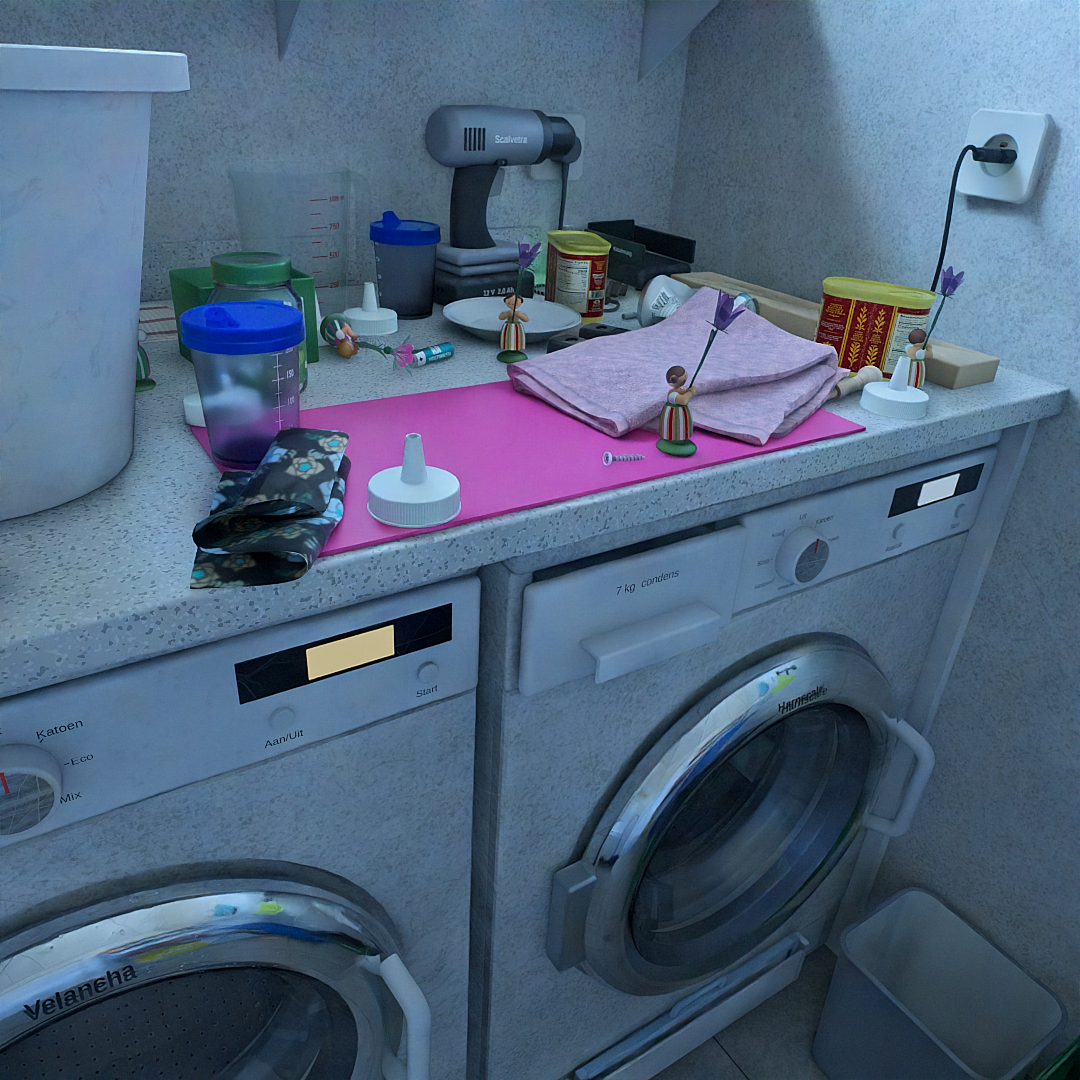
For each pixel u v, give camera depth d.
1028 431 0.874
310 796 0.607
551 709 0.682
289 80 0.920
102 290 0.455
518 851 0.742
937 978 1.120
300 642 0.540
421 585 0.577
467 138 0.882
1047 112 0.808
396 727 0.623
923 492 0.844
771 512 0.724
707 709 0.772
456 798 0.694
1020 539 0.926
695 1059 1.133
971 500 0.909
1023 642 0.948
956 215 0.907
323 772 0.604
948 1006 1.113
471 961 0.857
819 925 1.232
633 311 1.010
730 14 1.097
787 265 1.111
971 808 1.052
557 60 1.075
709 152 1.180
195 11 0.846
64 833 0.511
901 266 0.975
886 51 0.931
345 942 0.630
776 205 1.104
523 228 1.136
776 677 0.792
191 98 0.877
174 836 0.557
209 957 0.555
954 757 1.058
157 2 0.825
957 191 0.889
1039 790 0.969
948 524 0.903
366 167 1.006
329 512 0.493
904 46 0.912
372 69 0.961
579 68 1.096
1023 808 0.991
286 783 0.589
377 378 0.739
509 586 0.607
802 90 1.032
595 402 0.661
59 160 0.399
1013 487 0.910
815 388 0.729
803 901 1.026
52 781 0.466
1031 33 0.803
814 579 0.805
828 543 0.754
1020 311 0.872
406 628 0.582
